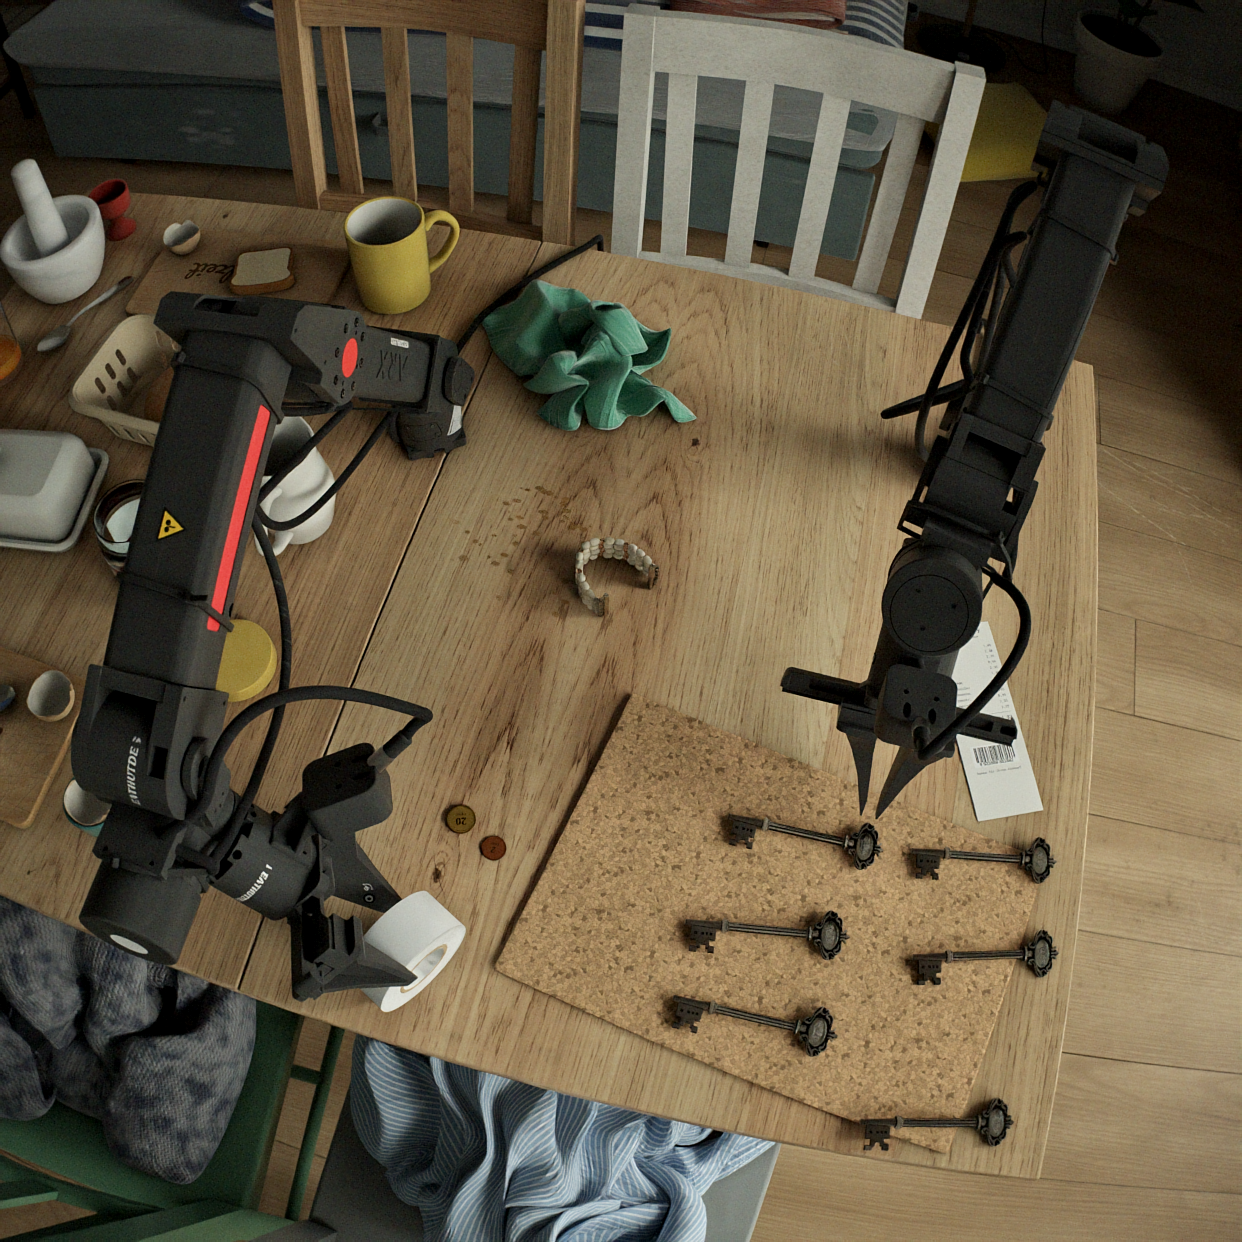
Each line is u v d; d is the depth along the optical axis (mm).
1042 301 629
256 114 2121
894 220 1248
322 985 582
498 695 859
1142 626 1765
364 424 994
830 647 884
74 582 905
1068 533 946
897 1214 1297
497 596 903
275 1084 969
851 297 1338
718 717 852
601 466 972
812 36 1074
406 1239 897
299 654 874
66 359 1042
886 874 785
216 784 563
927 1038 722
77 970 898
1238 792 1607
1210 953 1471
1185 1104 1352
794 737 844
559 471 969
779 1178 1329
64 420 1000
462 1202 834
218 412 540
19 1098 893
